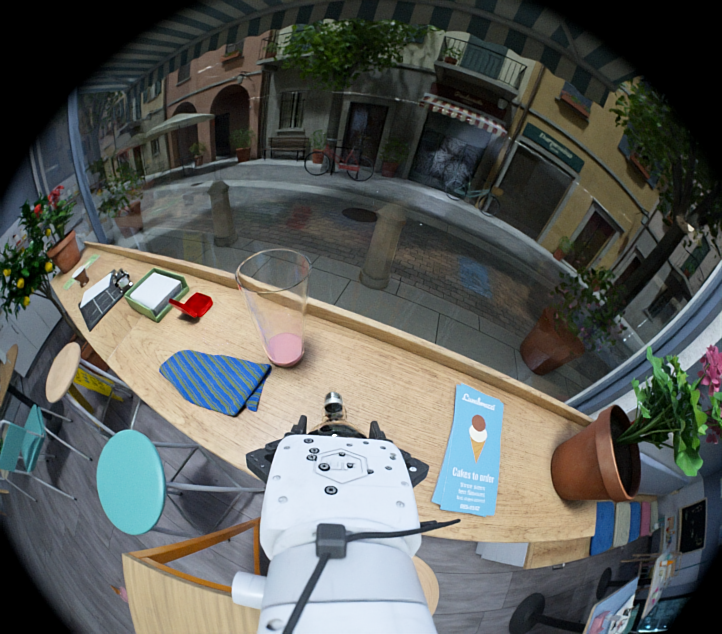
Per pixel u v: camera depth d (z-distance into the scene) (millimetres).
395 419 328
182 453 983
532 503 279
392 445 180
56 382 315
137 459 364
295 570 60
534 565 591
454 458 303
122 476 321
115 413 926
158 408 252
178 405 265
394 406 339
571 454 277
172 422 249
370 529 85
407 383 366
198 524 800
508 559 720
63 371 352
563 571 833
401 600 52
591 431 251
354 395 337
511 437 345
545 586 778
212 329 347
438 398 361
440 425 336
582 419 375
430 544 994
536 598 715
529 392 375
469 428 334
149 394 257
